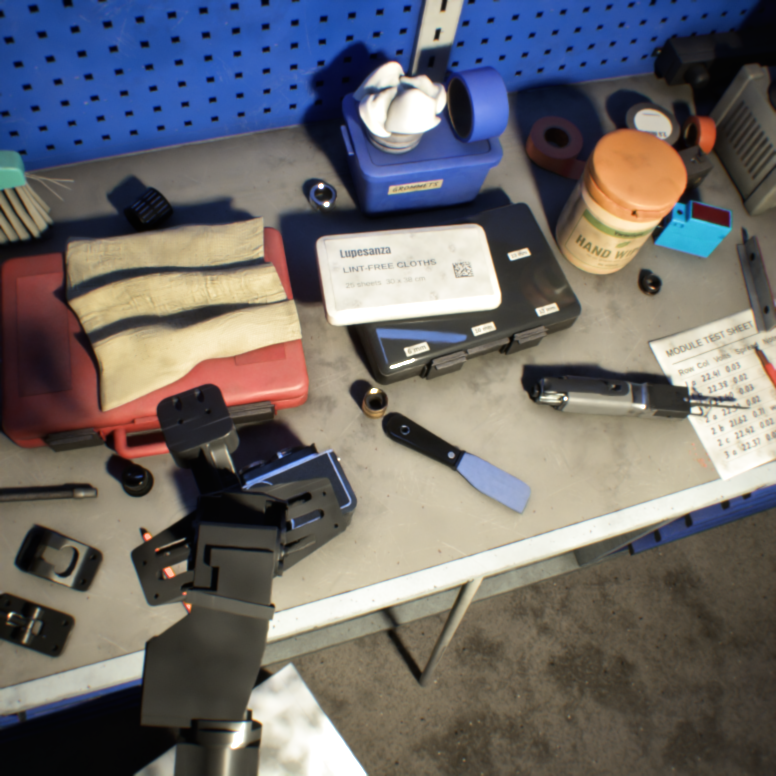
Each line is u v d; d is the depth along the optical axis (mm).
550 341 1058
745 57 1227
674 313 1100
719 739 1723
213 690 415
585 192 1006
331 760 843
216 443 527
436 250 996
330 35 1011
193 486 922
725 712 1748
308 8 960
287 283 979
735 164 1190
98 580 866
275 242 999
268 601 430
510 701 1707
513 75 1193
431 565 918
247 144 1130
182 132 1092
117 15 882
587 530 957
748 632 1830
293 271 1054
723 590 1865
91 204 1059
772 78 1119
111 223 1051
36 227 1007
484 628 1765
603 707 1724
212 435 525
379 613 1654
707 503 992
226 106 1072
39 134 1010
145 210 1014
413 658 1721
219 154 1117
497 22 1078
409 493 950
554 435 1003
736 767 1702
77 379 894
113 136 1057
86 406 883
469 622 1767
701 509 1337
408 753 1640
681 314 1101
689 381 1058
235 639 423
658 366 1062
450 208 1126
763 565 1902
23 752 1549
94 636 841
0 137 992
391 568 911
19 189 939
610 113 1240
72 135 1031
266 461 945
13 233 1002
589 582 1836
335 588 894
